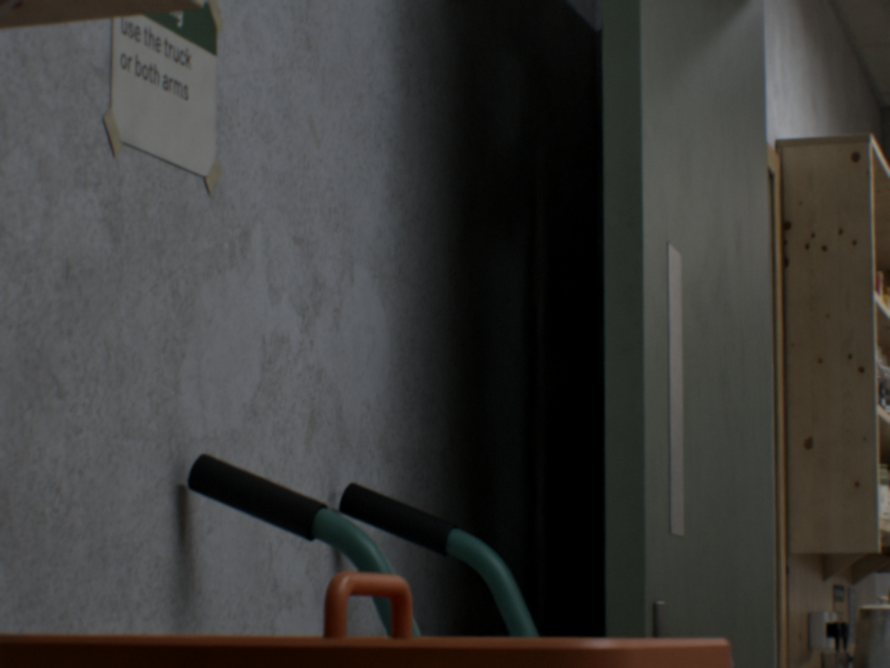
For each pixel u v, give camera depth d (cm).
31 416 150.0
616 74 211.9
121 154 165.2
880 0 599.8
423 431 234.6
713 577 247.0
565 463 294.0
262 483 170.2
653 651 87.7
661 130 221.4
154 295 170.1
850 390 477.0
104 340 161.3
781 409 475.8
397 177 229.1
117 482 162.6
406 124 232.7
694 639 95.3
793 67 524.0
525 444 274.6
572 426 298.4
